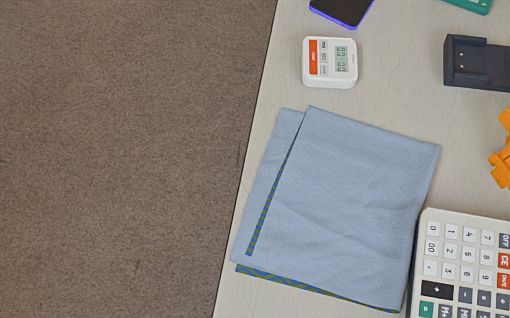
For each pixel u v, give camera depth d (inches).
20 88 75.12
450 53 40.33
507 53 40.97
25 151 72.14
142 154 72.20
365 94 40.38
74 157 71.95
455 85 40.43
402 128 39.53
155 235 68.72
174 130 73.37
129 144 72.64
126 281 66.83
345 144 38.87
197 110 74.36
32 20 78.68
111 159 71.92
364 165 38.38
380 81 40.75
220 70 76.39
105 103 74.53
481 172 38.52
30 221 69.09
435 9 42.89
